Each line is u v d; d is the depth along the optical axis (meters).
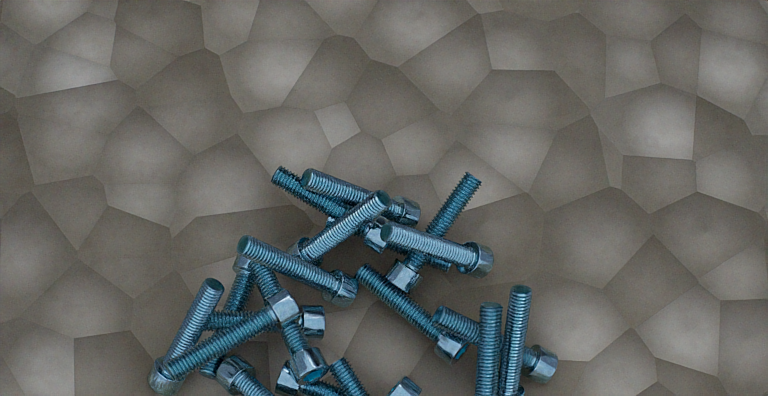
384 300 0.350
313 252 0.352
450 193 0.350
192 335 0.329
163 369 0.336
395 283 0.347
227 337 0.322
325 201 0.349
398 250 0.356
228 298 0.346
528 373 0.345
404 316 0.349
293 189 0.349
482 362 0.329
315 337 0.342
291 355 0.332
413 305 0.347
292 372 0.328
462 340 0.341
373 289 0.351
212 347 0.320
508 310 0.332
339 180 0.350
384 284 0.350
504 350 0.337
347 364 0.332
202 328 0.330
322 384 0.336
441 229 0.348
